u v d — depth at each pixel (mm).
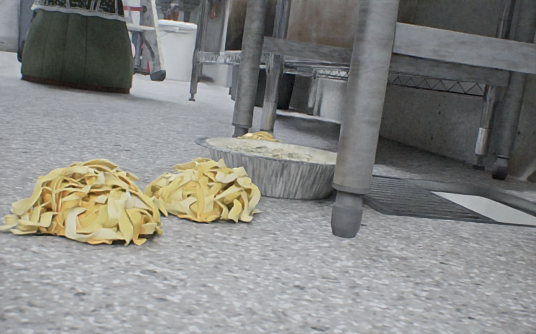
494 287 493
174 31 4478
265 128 1220
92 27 2184
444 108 1547
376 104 568
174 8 5012
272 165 713
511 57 599
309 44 1089
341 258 517
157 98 2252
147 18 3856
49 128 1070
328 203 742
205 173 590
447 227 696
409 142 1707
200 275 429
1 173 666
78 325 327
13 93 1660
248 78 1066
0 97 1502
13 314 329
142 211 490
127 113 1529
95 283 388
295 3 1353
